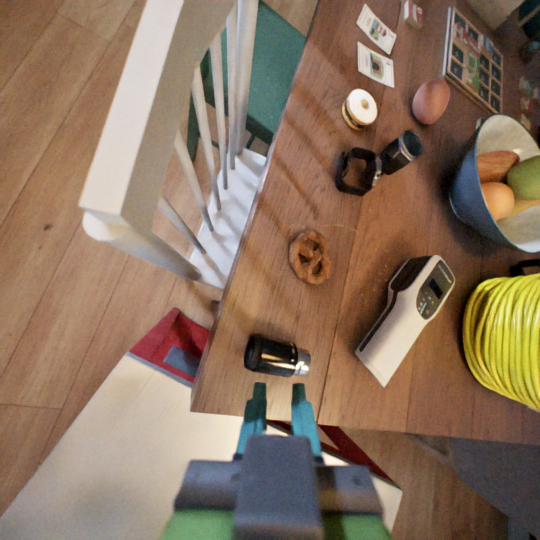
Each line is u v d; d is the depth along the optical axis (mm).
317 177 335
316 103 351
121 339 824
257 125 644
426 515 1243
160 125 153
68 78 860
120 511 253
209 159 350
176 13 141
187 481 103
